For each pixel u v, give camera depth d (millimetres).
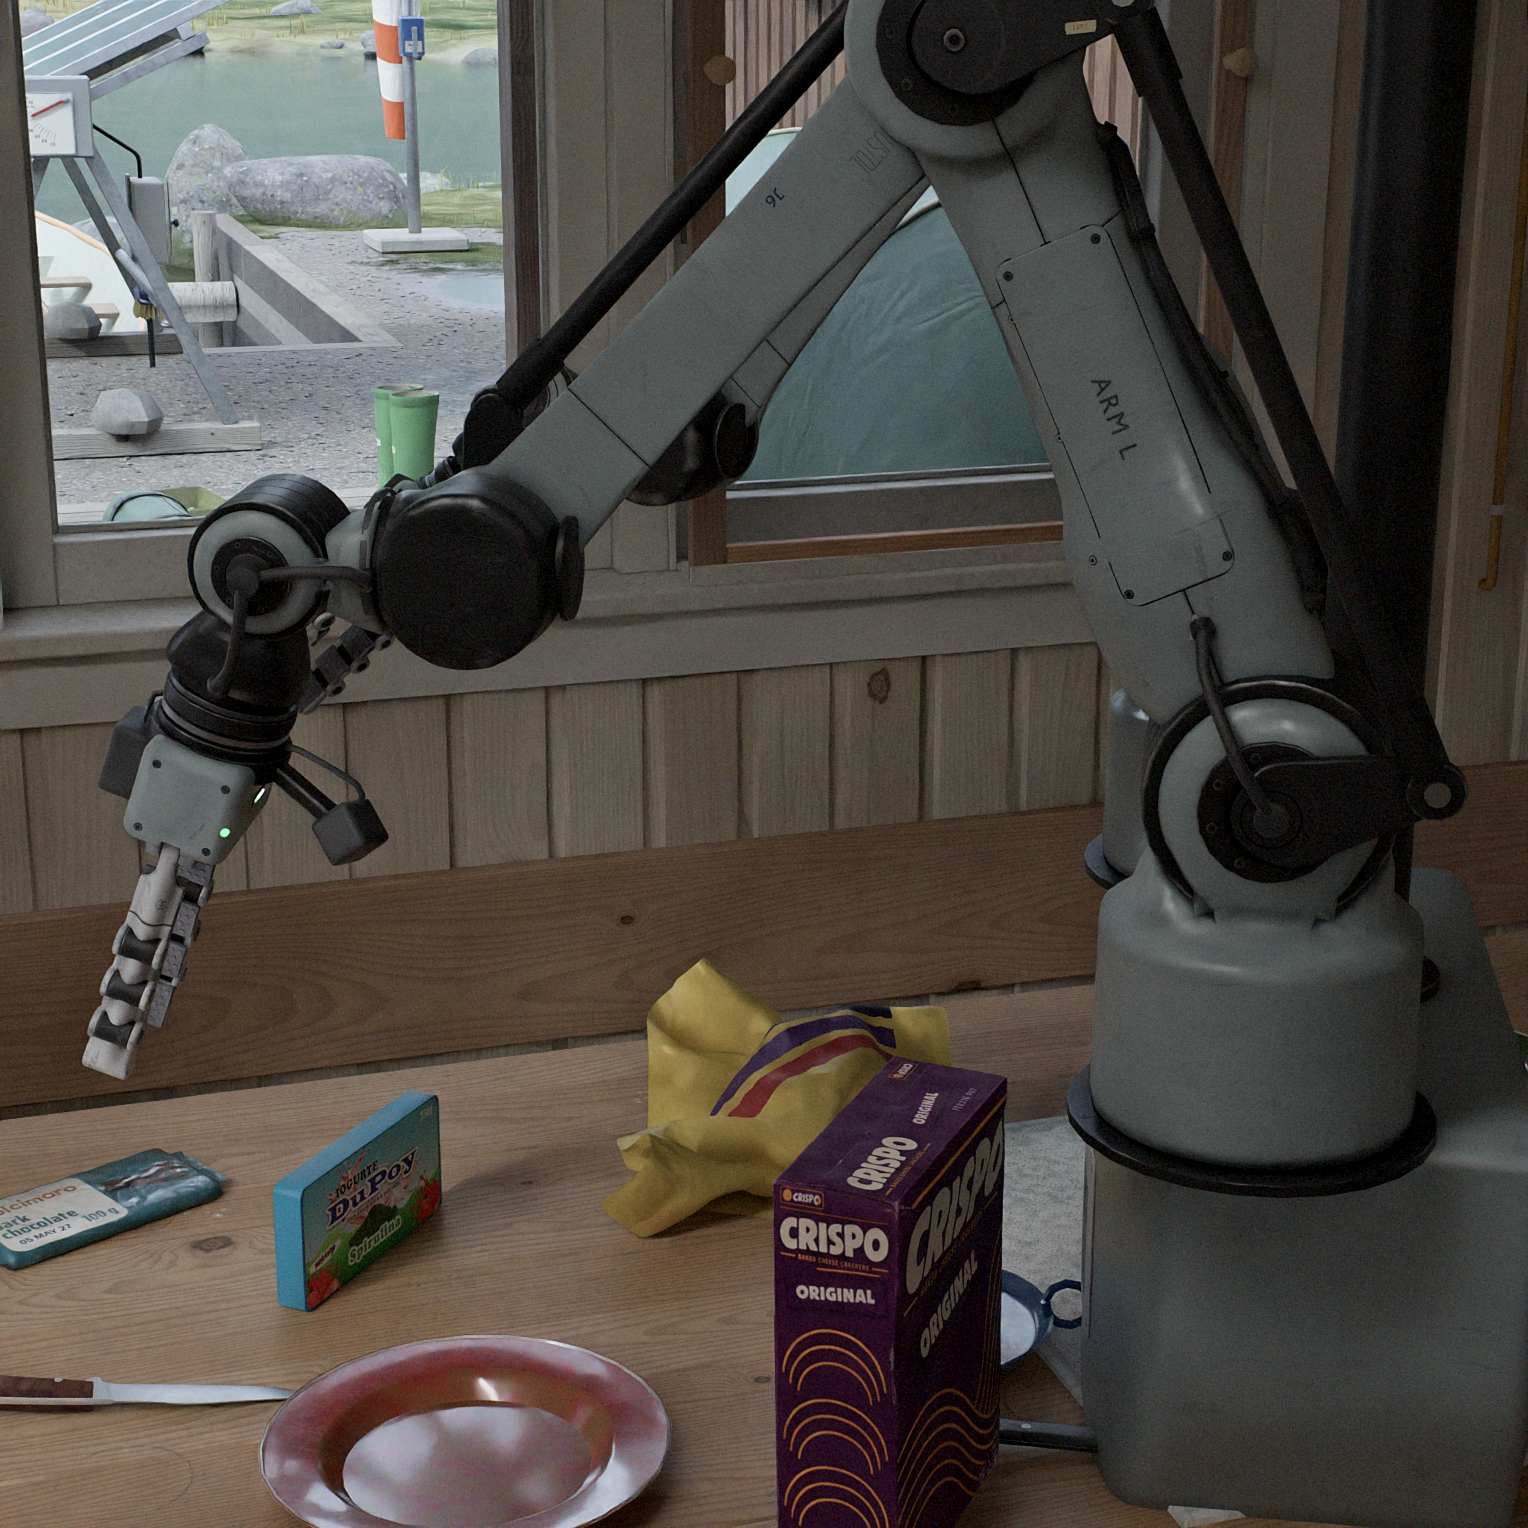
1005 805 2462
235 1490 1390
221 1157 1763
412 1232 1663
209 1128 1806
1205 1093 1214
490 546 1227
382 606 1243
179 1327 1550
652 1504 1378
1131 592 1189
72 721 2169
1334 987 1195
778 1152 1701
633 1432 1410
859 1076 1710
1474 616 2566
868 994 2444
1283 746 1178
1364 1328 1288
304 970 2270
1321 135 2377
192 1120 1818
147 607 2217
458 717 2284
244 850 2249
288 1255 1556
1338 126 2388
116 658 2167
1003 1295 1566
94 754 2189
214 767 1285
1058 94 1136
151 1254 1635
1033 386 1189
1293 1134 1211
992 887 2455
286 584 1252
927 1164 1263
